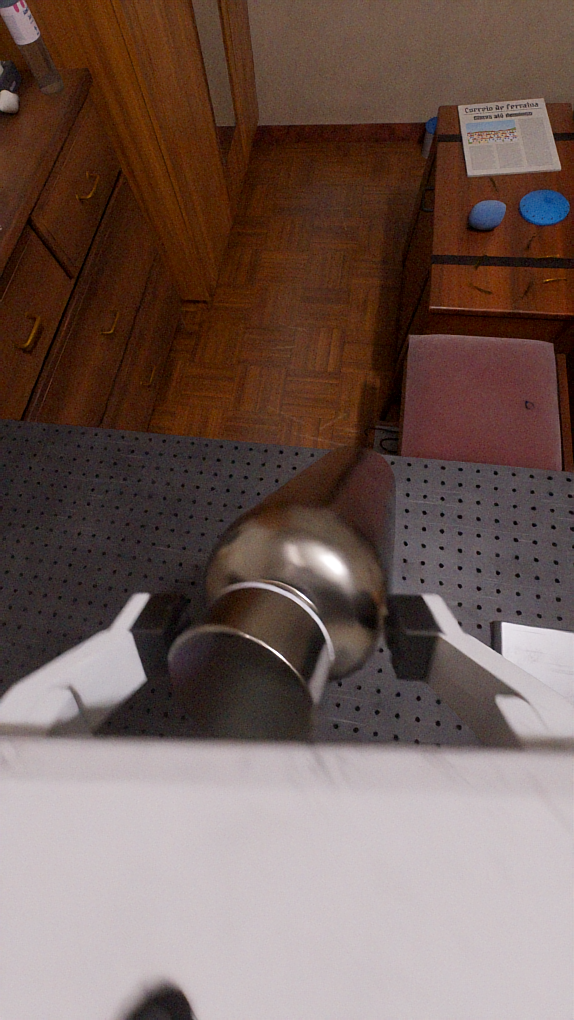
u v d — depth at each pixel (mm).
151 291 1202
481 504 462
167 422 1426
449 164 1030
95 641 78
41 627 469
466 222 962
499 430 790
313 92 1651
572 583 425
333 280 1556
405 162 1725
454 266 923
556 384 816
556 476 464
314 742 413
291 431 1363
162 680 436
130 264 1064
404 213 1630
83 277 890
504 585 431
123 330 1072
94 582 480
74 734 65
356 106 1675
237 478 505
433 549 451
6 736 52
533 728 56
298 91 1656
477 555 444
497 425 794
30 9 764
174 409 1440
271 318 1527
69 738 51
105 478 524
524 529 448
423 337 891
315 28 1464
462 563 443
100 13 754
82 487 523
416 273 1164
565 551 436
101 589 476
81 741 50
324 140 1812
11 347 715
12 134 762
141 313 1160
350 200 1685
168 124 973
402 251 1567
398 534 461
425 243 1080
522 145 1019
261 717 78
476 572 439
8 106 754
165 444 531
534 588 427
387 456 493
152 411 1447
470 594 432
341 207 1678
